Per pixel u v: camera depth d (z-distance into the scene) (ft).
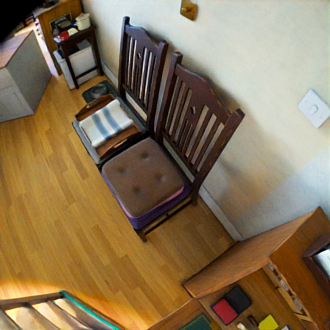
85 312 4.356
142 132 4.520
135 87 4.020
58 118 6.047
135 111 4.721
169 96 3.338
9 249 4.802
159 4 2.324
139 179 3.808
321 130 1.845
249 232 4.754
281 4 1.208
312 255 1.997
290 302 2.877
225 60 2.294
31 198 5.294
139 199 3.719
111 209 5.540
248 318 2.834
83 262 5.092
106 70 6.374
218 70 2.519
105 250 5.253
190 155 3.784
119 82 4.312
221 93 2.792
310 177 2.354
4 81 4.068
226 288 2.973
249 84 2.270
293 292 2.062
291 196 2.865
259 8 1.404
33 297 3.107
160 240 5.496
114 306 4.914
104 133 4.310
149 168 3.895
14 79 4.245
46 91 6.297
